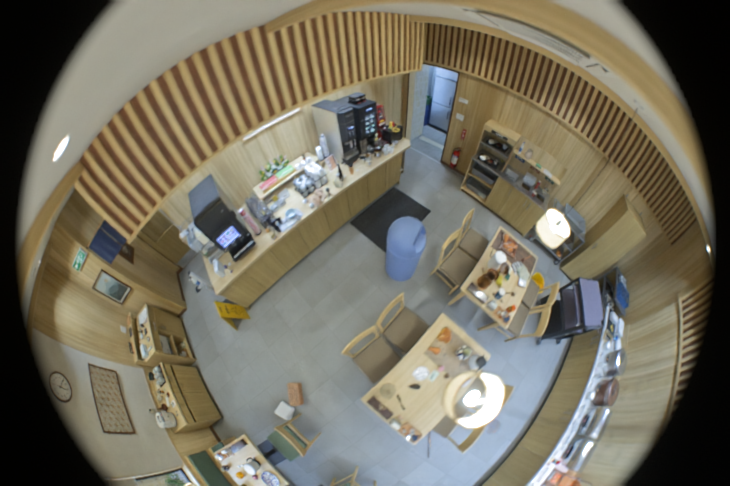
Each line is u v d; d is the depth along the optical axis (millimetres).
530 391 1787
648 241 892
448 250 3087
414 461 1554
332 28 1078
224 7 198
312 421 1931
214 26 318
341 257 3141
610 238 1480
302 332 2579
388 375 1661
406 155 4371
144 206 899
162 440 698
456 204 3558
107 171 496
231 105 1061
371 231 3347
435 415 1404
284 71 1178
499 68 1808
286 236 2499
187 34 233
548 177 2267
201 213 1564
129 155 619
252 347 2456
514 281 2011
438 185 3827
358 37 1291
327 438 1801
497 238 2324
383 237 3274
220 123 1107
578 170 1820
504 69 1761
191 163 1107
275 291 2904
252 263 2255
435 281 2847
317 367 2328
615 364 799
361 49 1418
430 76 4275
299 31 949
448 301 2679
